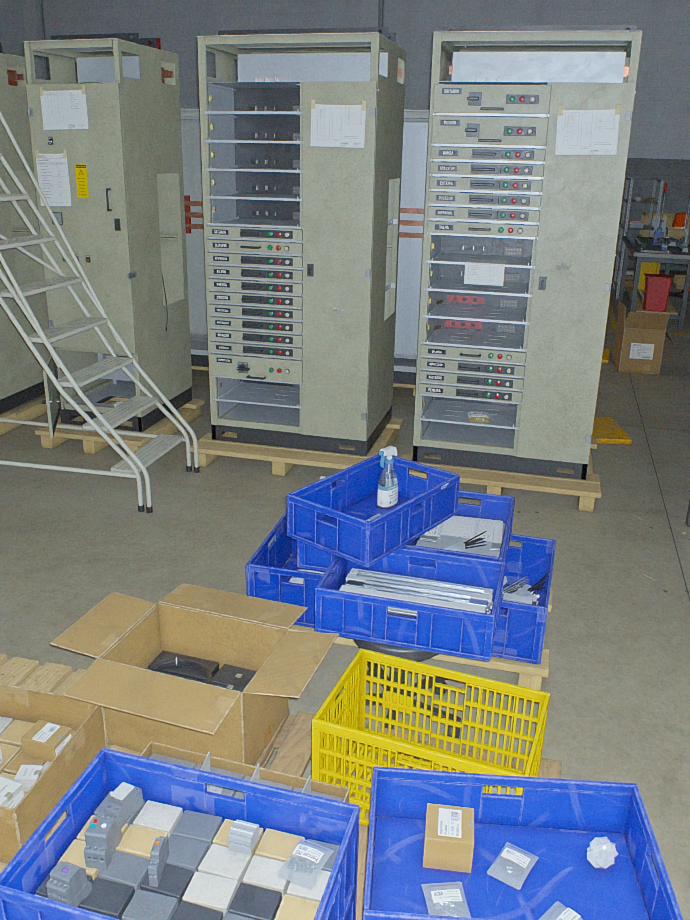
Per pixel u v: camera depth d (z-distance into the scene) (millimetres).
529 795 1860
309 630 3085
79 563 3843
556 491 4509
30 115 4722
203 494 4641
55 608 3463
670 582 3771
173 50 15343
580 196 4120
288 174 4882
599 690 2996
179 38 15240
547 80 4423
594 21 13423
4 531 4145
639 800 1785
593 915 1665
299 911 1558
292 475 4936
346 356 4727
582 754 2671
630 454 5392
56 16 15686
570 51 4586
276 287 4692
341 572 2842
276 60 4750
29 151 5551
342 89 4240
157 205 5132
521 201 4190
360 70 4652
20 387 5751
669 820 2402
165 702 2189
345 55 4645
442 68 4421
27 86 4670
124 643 2489
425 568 2832
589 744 2717
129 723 2410
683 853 2286
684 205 14011
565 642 3292
